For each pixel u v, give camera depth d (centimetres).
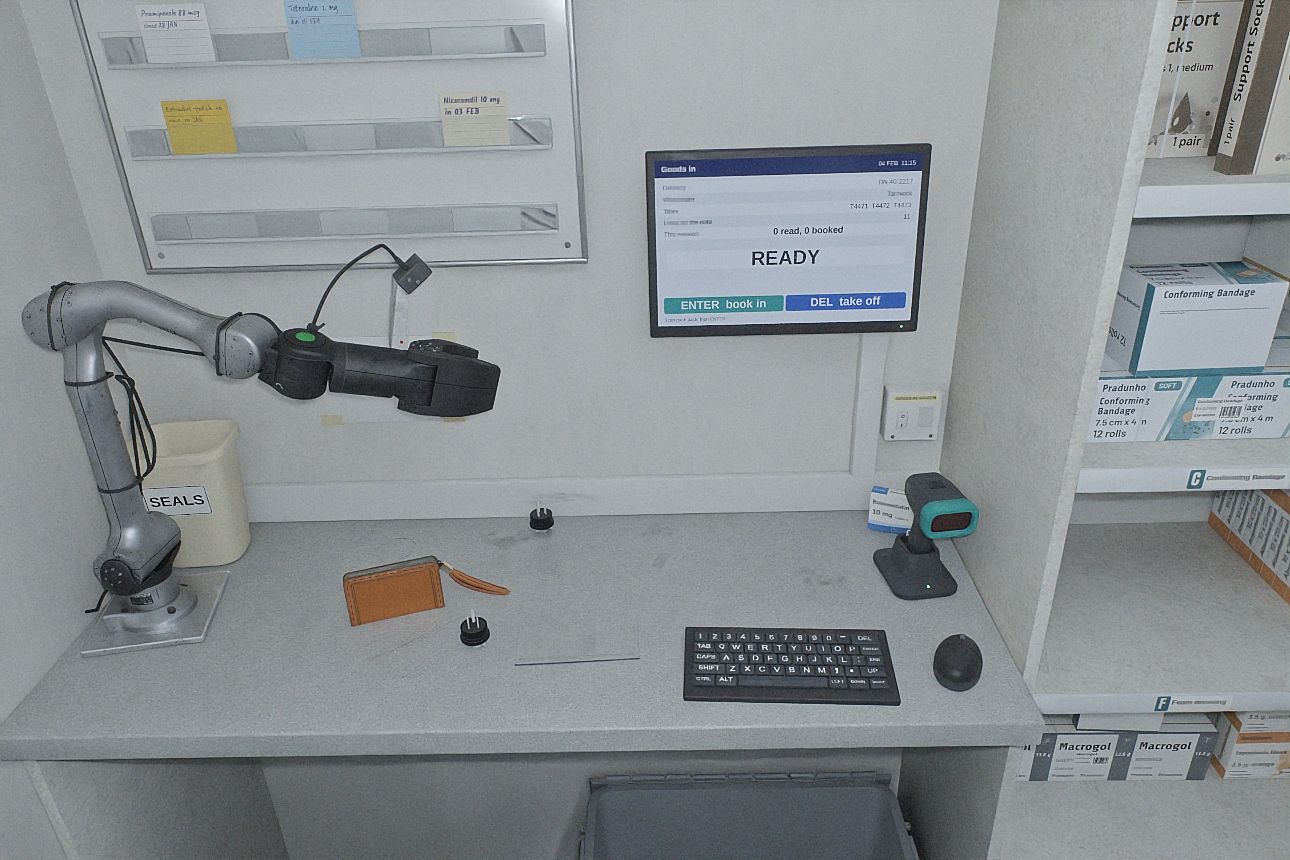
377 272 137.5
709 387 145.6
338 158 127.9
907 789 177.0
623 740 112.0
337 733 111.9
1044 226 107.6
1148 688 120.1
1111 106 91.0
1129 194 89.8
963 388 138.3
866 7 120.8
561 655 123.2
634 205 132.7
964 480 138.8
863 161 122.4
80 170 131.1
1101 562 145.1
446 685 118.7
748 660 119.4
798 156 122.2
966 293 135.9
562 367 144.2
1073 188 99.8
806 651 119.8
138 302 109.8
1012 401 118.8
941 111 126.6
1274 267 126.4
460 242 133.1
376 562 144.0
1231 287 101.7
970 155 129.2
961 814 143.9
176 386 146.2
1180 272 105.7
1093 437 109.6
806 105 126.4
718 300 129.5
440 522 154.0
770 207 124.7
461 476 153.2
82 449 132.4
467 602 134.2
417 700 116.4
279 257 134.3
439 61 122.1
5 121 118.3
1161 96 100.0
